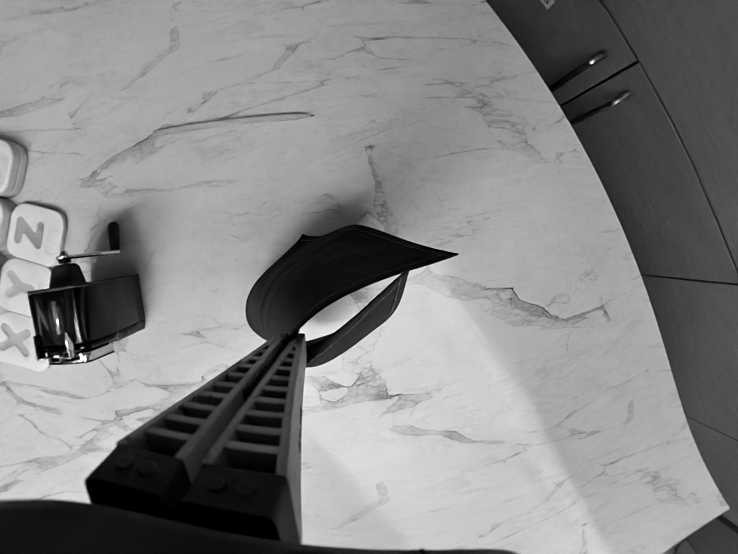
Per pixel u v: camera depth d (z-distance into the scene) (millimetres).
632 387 435
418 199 393
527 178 403
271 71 371
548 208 407
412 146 389
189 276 376
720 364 565
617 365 429
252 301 314
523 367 415
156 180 367
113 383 374
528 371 416
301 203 383
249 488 64
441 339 404
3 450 364
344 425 400
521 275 408
